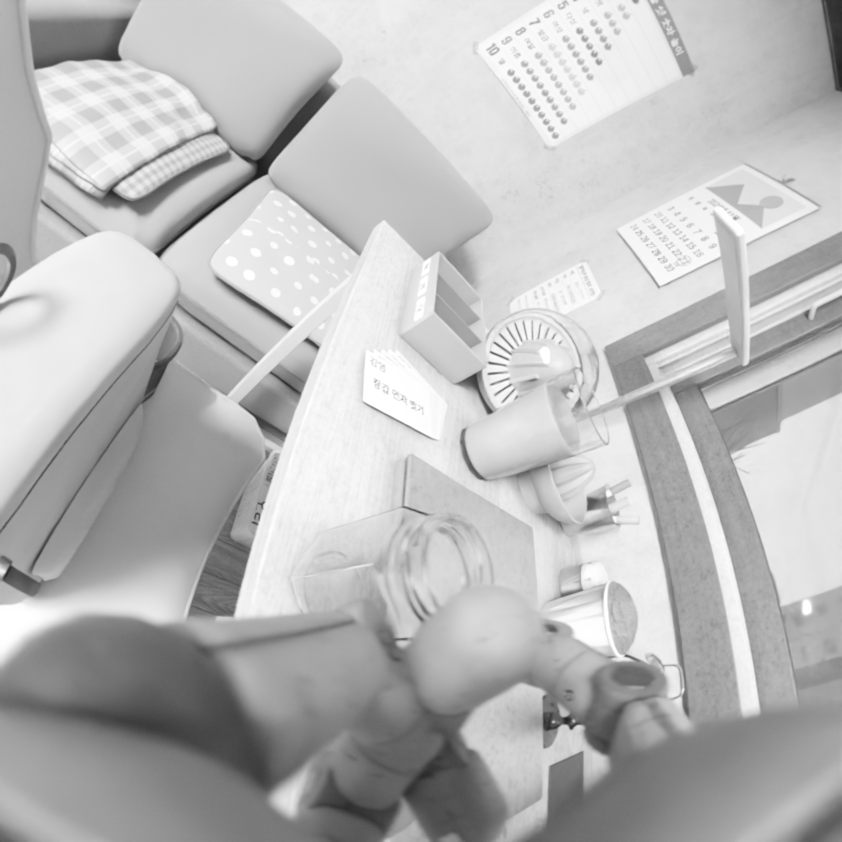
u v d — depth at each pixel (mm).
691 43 641
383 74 875
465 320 507
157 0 445
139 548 348
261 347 771
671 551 514
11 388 117
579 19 672
